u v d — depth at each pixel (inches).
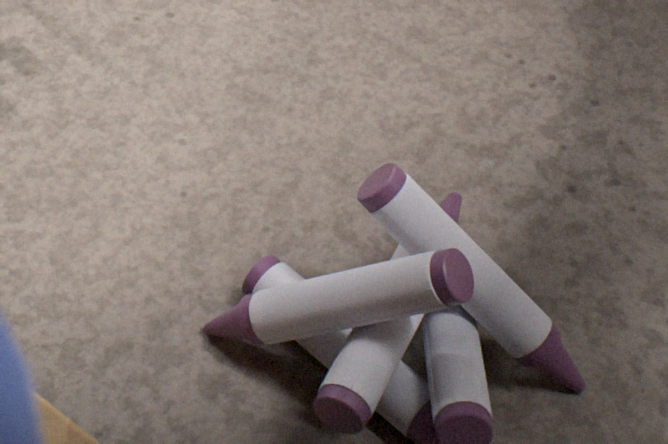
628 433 20.03
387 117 23.68
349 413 18.92
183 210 22.50
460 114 23.71
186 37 24.84
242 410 20.29
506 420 20.17
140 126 23.58
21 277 21.72
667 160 23.08
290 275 20.94
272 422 20.17
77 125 23.60
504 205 22.53
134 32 24.92
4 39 24.83
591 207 22.50
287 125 23.58
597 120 23.62
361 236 22.17
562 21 25.04
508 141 23.35
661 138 23.37
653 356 20.81
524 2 25.34
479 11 25.20
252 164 23.07
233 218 22.40
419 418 19.55
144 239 22.15
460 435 18.74
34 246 22.08
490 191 22.71
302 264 21.85
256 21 25.07
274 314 20.00
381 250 22.00
